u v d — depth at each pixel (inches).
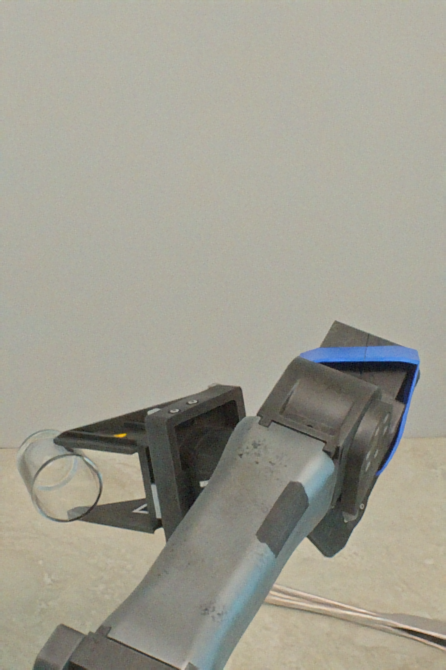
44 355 61.64
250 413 65.57
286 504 34.28
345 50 57.10
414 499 65.08
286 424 35.67
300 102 57.90
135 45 55.16
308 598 59.10
